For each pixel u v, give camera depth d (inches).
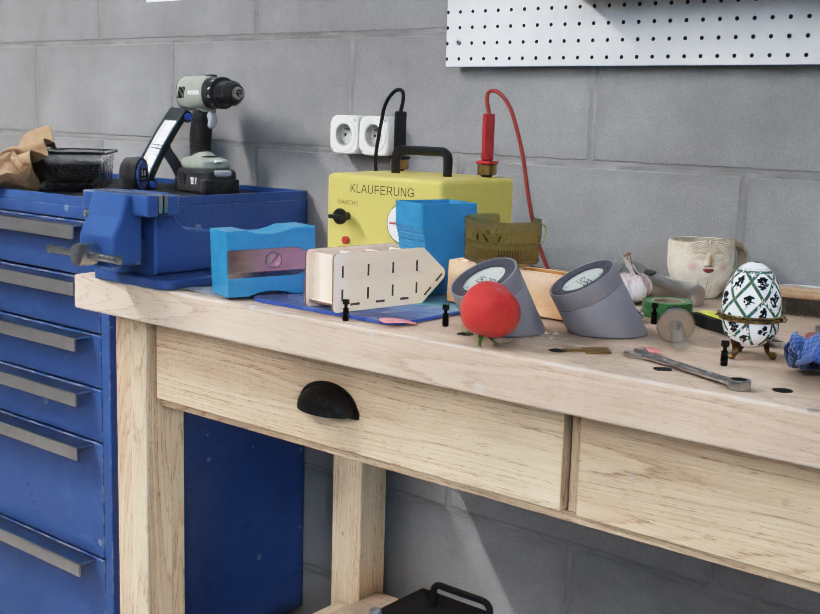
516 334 48.82
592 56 67.84
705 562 67.82
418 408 51.55
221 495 82.44
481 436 49.43
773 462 41.05
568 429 46.97
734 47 62.20
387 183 63.92
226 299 56.61
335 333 51.31
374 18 79.50
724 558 43.30
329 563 88.49
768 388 40.74
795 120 61.46
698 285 58.22
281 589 88.70
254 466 84.68
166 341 62.72
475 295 46.15
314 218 85.38
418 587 82.80
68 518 78.36
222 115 90.63
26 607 83.24
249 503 84.77
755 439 39.06
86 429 75.78
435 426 51.03
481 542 78.58
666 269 67.32
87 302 63.31
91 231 58.94
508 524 76.91
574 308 49.01
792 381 41.96
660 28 64.86
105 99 100.12
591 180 69.89
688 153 65.62
